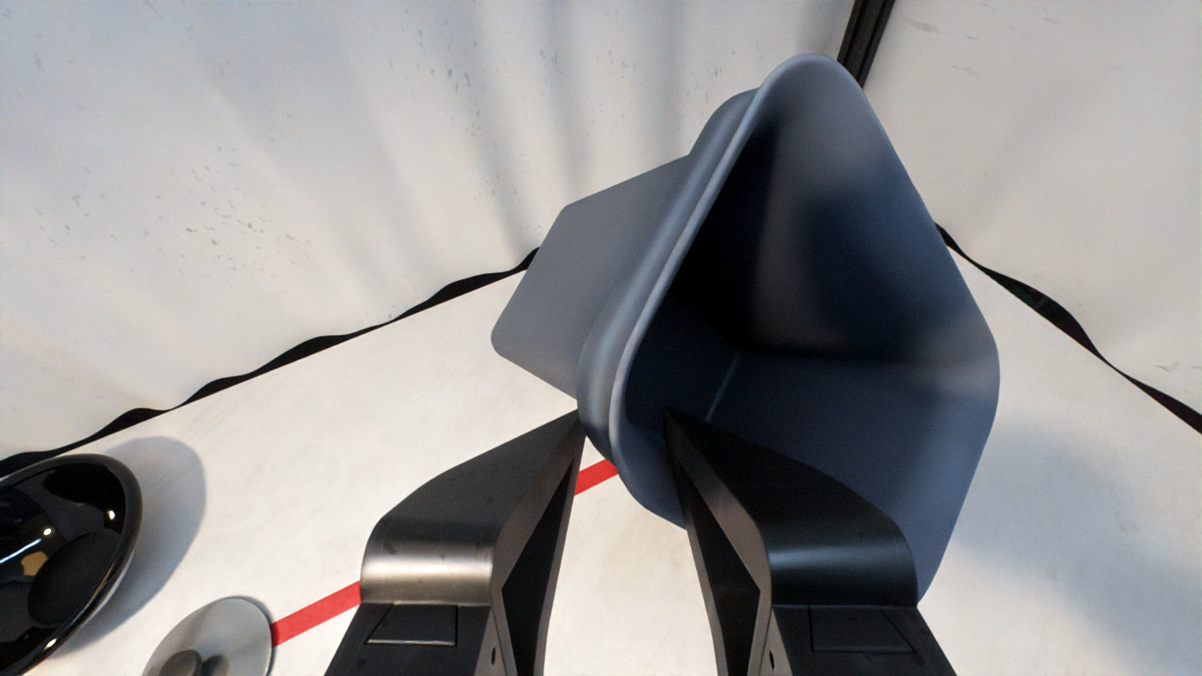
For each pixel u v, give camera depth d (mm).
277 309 551
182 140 384
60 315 443
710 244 219
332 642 409
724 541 108
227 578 447
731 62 561
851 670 58
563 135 532
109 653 420
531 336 187
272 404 551
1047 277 532
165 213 432
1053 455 443
